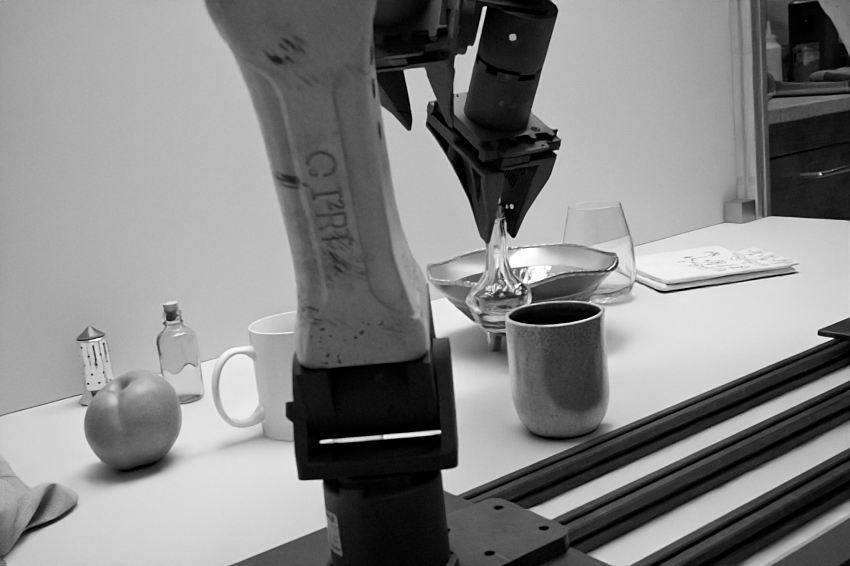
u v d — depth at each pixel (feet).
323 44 1.217
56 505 2.388
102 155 3.406
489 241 2.869
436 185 4.272
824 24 9.397
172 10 3.497
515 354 2.540
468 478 2.377
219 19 1.199
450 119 2.499
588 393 2.503
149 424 2.581
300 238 1.411
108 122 3.406
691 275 3.999
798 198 6.657
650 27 4.962
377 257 1.434
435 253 4.308
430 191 4.256
